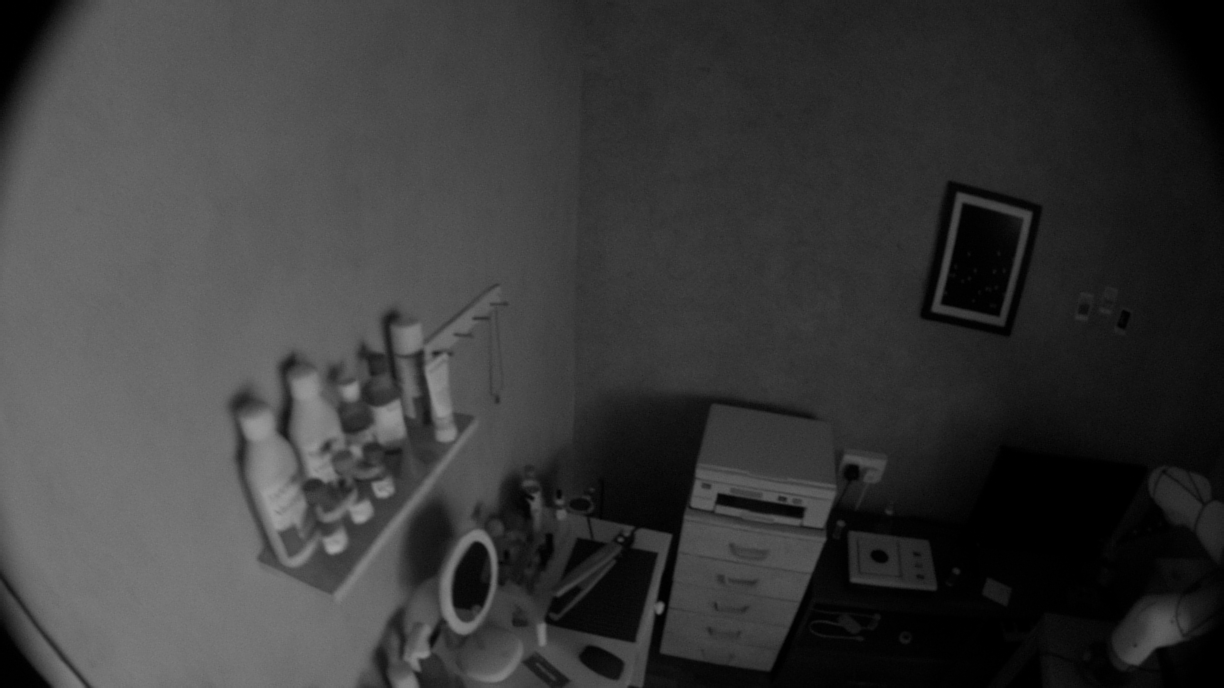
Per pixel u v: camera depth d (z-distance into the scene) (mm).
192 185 448
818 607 1764
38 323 300
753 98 1400
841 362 1661
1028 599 1416
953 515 1783
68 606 324
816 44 1289
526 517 1349
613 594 1257
